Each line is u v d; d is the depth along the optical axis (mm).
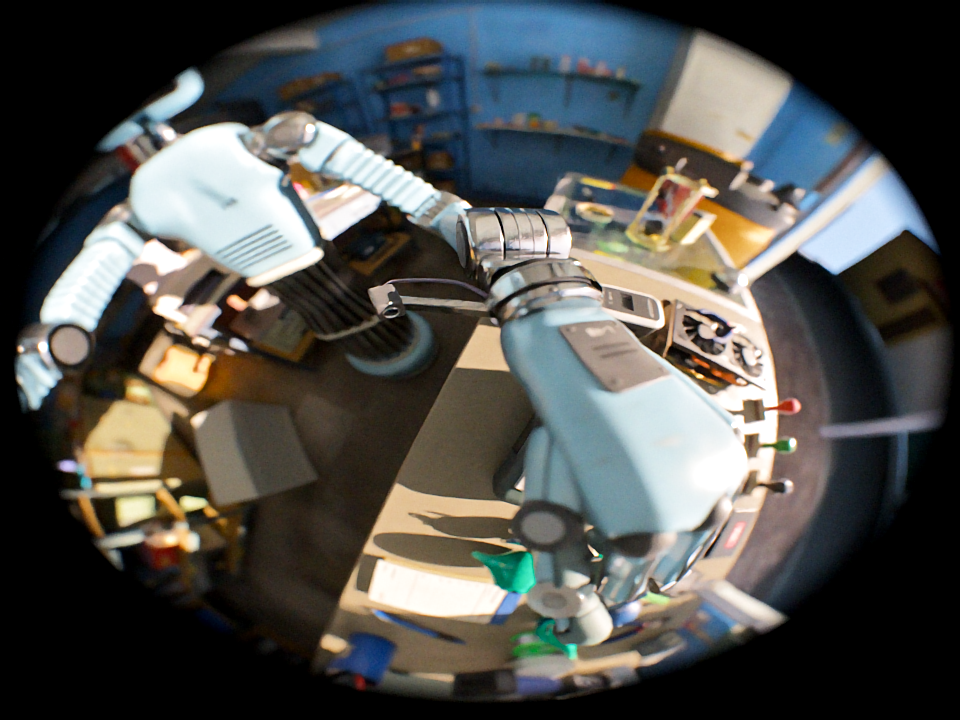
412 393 1128
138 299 1252
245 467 537
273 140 118
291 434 948
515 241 118
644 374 65
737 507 138
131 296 1117
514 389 240
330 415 1058
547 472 56
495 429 219
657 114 552
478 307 125
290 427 986
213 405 1027
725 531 113
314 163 180
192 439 868
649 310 223
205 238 194
